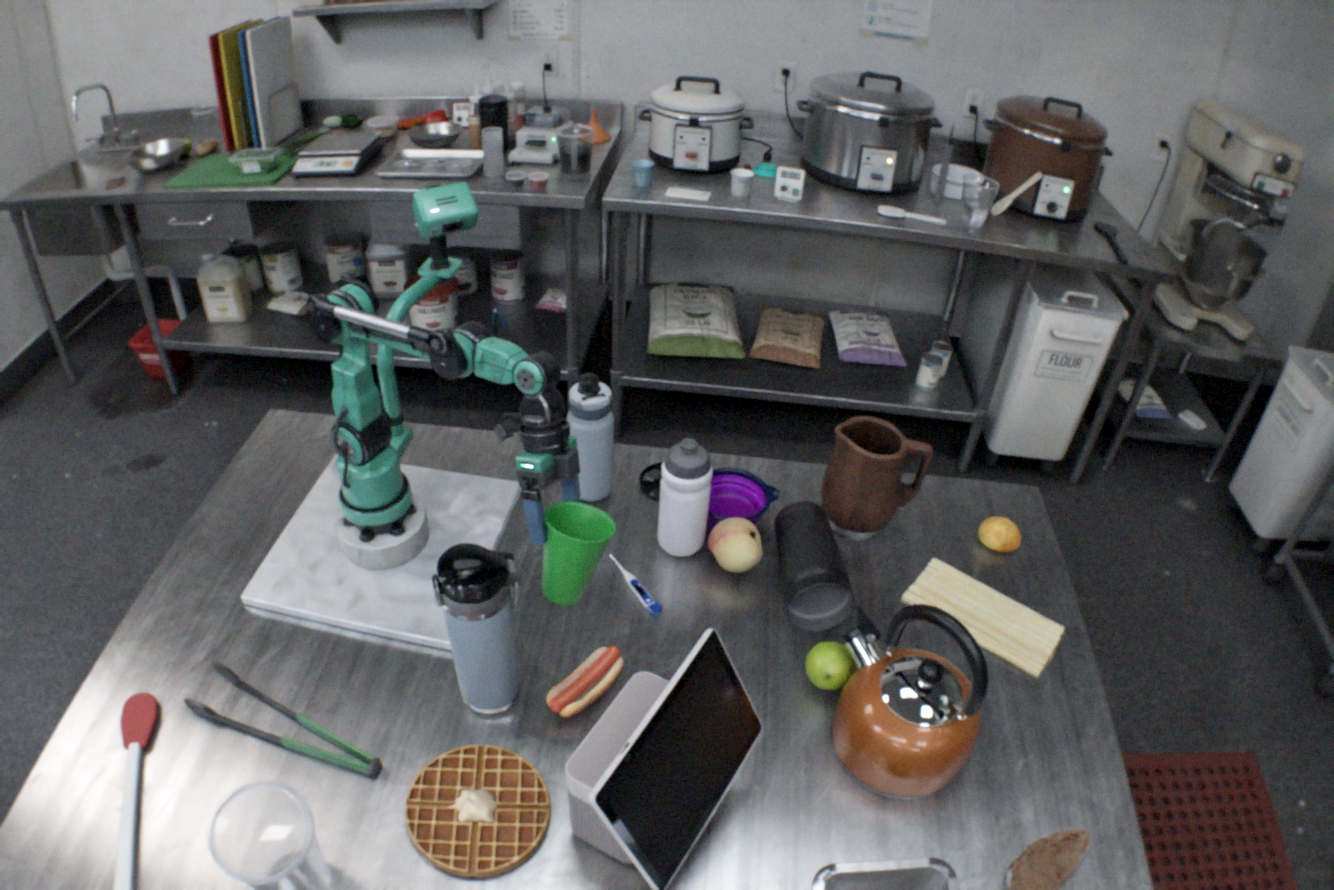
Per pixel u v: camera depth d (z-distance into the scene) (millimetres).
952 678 959
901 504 1305
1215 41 2347
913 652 1009
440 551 1236
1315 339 2949
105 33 2770
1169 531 2608
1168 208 2708
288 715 1006
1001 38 2521
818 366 2766
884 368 2857
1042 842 879
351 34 2767
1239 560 2492
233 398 3016
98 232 2609
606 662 1070
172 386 3002
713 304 2915
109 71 2882
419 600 1157
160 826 852
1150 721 1986
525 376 872
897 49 2612
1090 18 2409
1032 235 2317
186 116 2980
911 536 1327
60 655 1995
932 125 2422
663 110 2412
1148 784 1822
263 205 2546
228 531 1267
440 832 885
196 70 2878
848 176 2429
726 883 864
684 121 2390
